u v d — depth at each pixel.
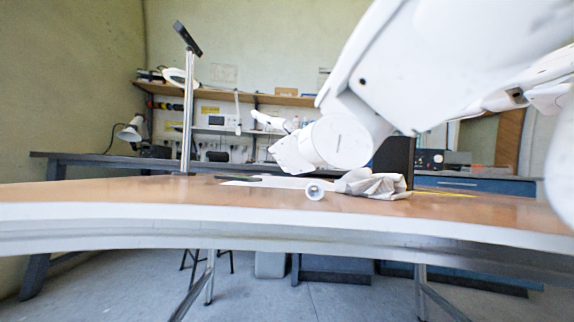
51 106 1.210
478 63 0.108
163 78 1.678
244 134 1.690
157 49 1.874
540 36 0.097
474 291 1.388
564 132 0.138
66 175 1.283
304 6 1.930
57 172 1.142
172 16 1.882
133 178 0.433
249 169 1.142
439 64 0.114
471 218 0.224
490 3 0.096
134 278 1.234
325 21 1.938
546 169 0.144
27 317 1.031
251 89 1.906
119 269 1.334
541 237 0.197
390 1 0.114
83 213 0.190
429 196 0.434
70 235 0.206
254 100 1.744
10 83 1.089
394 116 0.147
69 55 1.298
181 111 1.879
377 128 0.176
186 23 1.886
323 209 0.206
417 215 0.211
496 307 1.272
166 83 1.644
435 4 0.106
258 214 0.193
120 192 0.246
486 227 0.197
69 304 1.073
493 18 0.098
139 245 0.200
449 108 0.120
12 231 0.200
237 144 1.881
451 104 0.119
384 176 0.329
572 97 0.138
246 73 1.905
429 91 0.121
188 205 0.192
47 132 1.196
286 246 0.203
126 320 0.946
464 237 0.196
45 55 1.202
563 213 0.137
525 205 0.416
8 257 1.133
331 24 1.940
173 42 1.880
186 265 1.370
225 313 0.963
